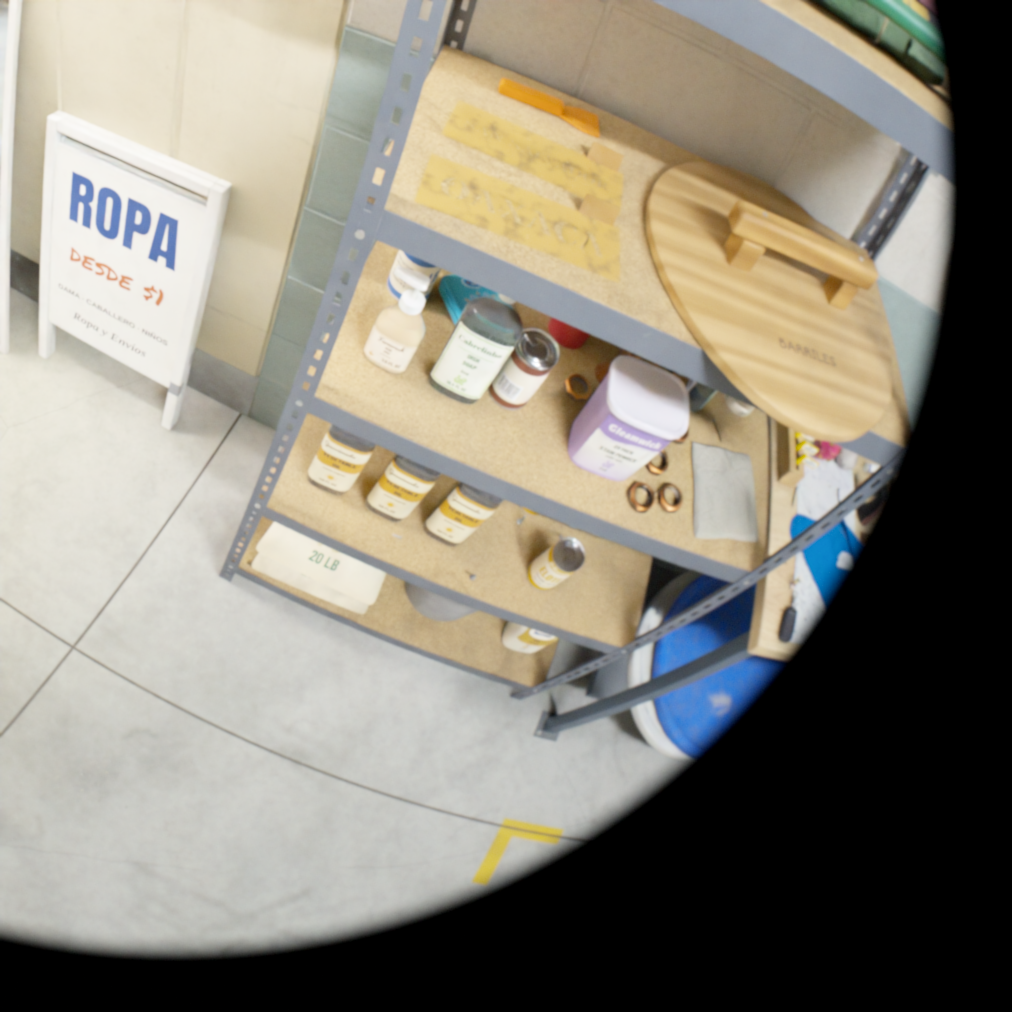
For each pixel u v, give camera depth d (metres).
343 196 1.333
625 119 0.938
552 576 0.996
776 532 0.736
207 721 1.228
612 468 0.808
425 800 1.027
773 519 0.757
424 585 1.096
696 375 0.590
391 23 1.090
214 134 1.423
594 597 1.008
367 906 0.801
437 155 0.798
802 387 0.500
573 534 1.128
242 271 1.598
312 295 1.520
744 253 0.630
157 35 1.363
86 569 1.527
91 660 1.337
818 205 0.772
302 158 1.338
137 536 1.611
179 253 1.573
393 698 1.262
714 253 0.666
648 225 0.713
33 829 0.968
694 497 0.776
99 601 1.462
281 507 1.206
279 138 1.342
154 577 1.525
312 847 0.954
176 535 1.621
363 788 1.073
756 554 0.673
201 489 1.730
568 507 0.797
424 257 0.724
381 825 0.986
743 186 0.782
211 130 1.422
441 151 0.808
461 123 0.856
